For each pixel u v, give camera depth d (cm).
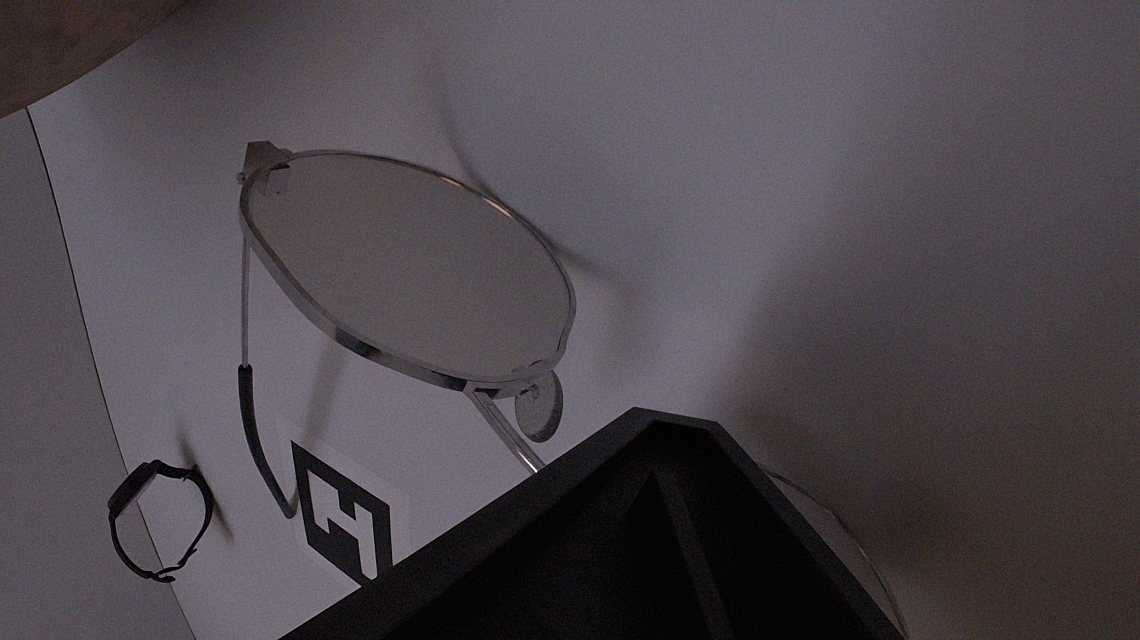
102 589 38.6
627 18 6.8
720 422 8.7
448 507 13.6
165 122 15.3
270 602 25.9
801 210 6.7
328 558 19.0
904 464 7.1
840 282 6.8
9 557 31.2
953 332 6.1
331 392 14.7
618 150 7.9
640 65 7.1
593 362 9.7
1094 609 6.1
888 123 5.6
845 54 5.5
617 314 9.0
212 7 11.8
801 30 5.7
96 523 36.7
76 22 8.2
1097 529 5.7
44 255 27.4
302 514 18.8
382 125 10.2
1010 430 6.0
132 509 39.5
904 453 7.1
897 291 6.4
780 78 6.1
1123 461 5.4
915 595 7.7
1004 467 6.2
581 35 7.3
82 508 35.2
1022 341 5.6
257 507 21.4
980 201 5.3
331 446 15.8
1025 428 5.9
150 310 21.5
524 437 11.3
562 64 7.7
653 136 7.5
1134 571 5.7
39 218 26.4
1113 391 5.2
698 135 7.1
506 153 9.0
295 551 20.8
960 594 7.2
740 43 6.2
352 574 18.3
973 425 6.3
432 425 12.8
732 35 6.2
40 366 29.5
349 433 14.9
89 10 8.2
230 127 13.2
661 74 7.0
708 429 5.9
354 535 17.1
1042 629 6.5
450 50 8.6
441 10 8.4
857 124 5.8
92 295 27.6
